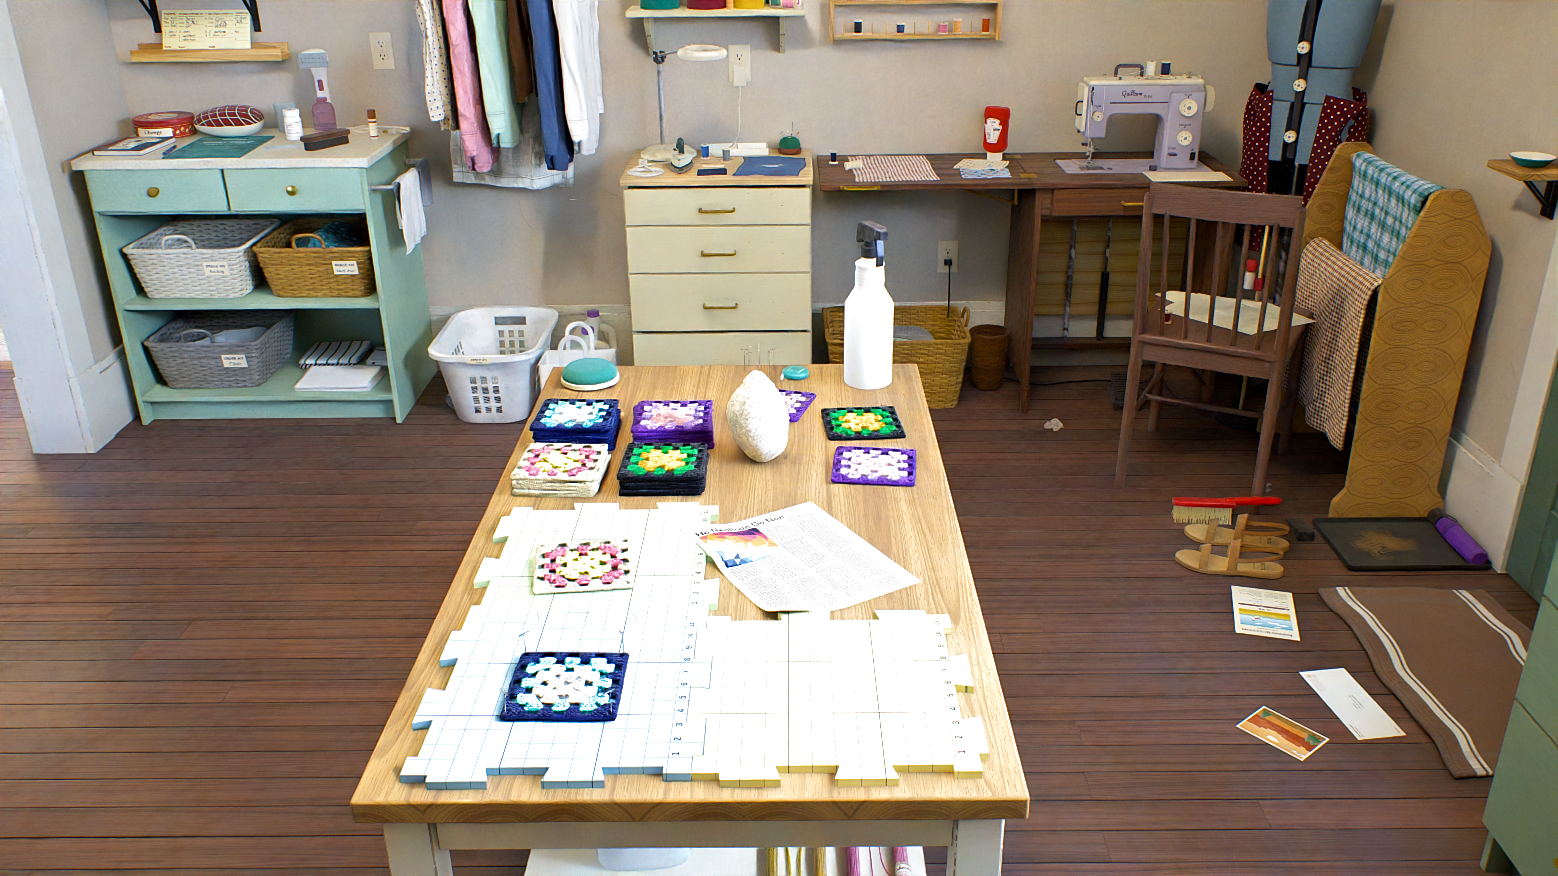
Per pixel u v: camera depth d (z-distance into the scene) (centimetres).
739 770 133.6
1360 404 333.0
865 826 137.4
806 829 137.6
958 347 407.5
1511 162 300.4
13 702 275.5
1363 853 229.9
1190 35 409.7
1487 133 327.6
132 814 242.4
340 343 444.4
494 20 364.7
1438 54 351.9
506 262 440.4
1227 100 418.0
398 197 393.7
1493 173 324.9
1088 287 438.6
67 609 310.0
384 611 307.8
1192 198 324.1
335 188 379.4
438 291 444.7
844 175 393.9
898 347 407.2
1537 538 303.8
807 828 137.5
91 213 396.5
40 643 296.5
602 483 198.4
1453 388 330.1
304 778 251.6
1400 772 250.2
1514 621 297.3
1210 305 336.6
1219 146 424.1
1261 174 396.6
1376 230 343.6
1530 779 207.6
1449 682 276.3
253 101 418.2
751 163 400.2
